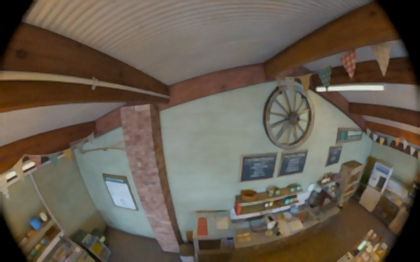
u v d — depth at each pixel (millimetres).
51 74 152
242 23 498
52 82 171
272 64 1282
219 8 357
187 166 1934
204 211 2164
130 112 1401
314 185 2138
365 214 1391
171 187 2026
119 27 290
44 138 659
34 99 117
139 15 279
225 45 776
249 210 2006
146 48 530
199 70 1287
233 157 1911
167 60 787
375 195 1293
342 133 1841
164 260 1861
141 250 2010
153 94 1012
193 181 1998
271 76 1479
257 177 1994
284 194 1903
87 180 2037
